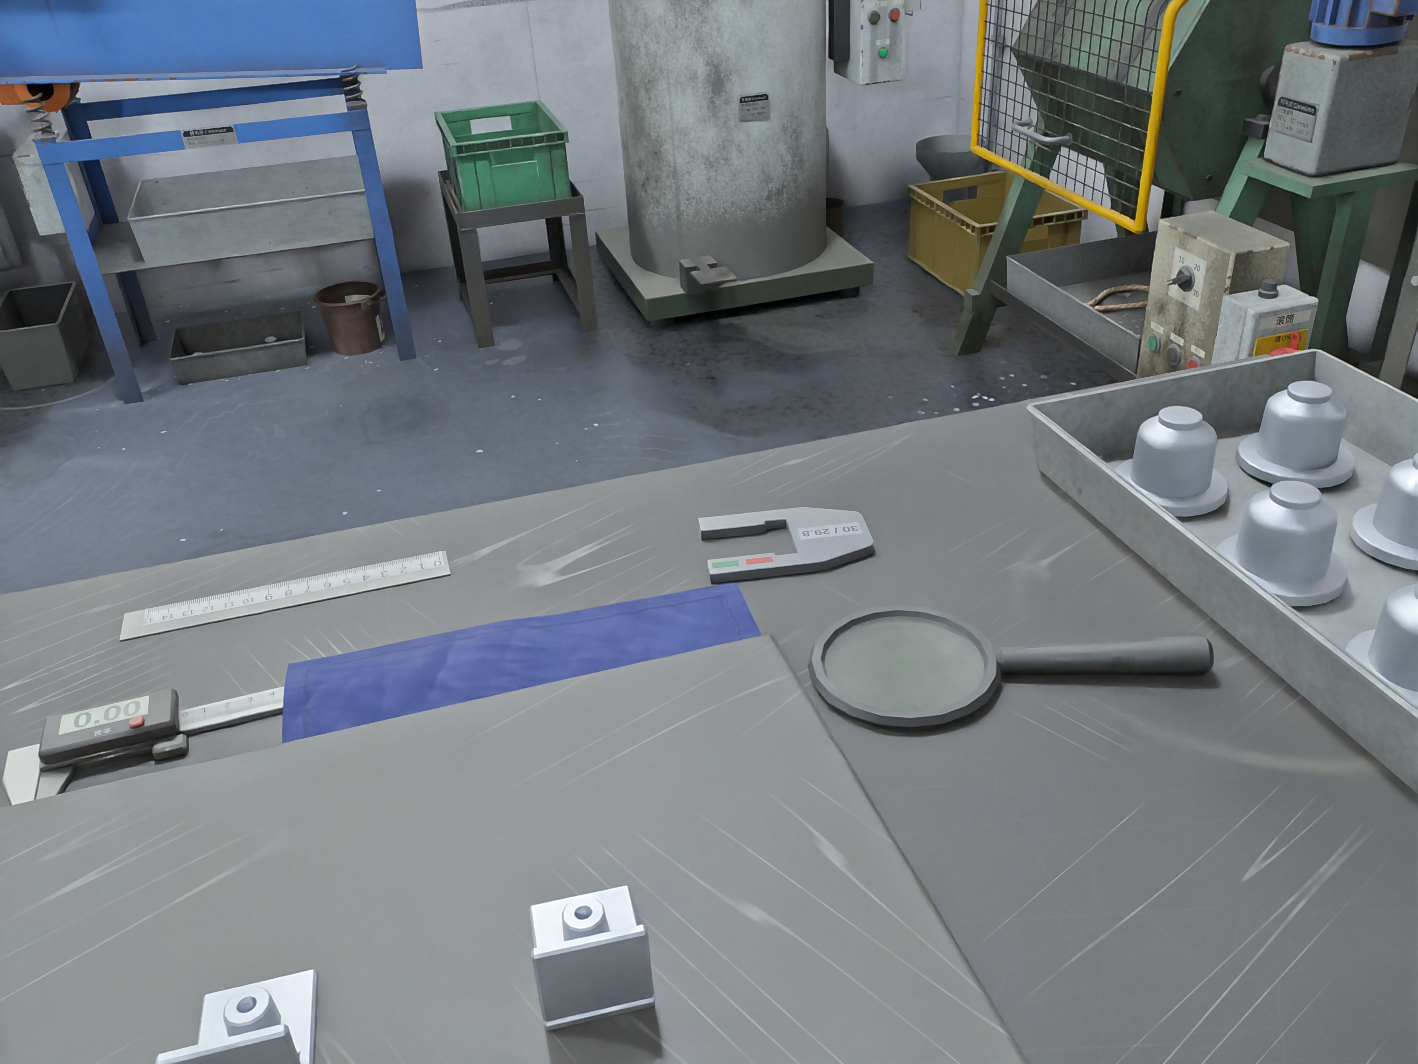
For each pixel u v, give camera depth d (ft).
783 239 10.036
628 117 9.836
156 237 8.962
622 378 9.270
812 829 1.268
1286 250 6.190
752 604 2.048
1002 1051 1.041
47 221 8.858
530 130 10.377
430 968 1.147
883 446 2.498
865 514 2.274
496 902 1.209
